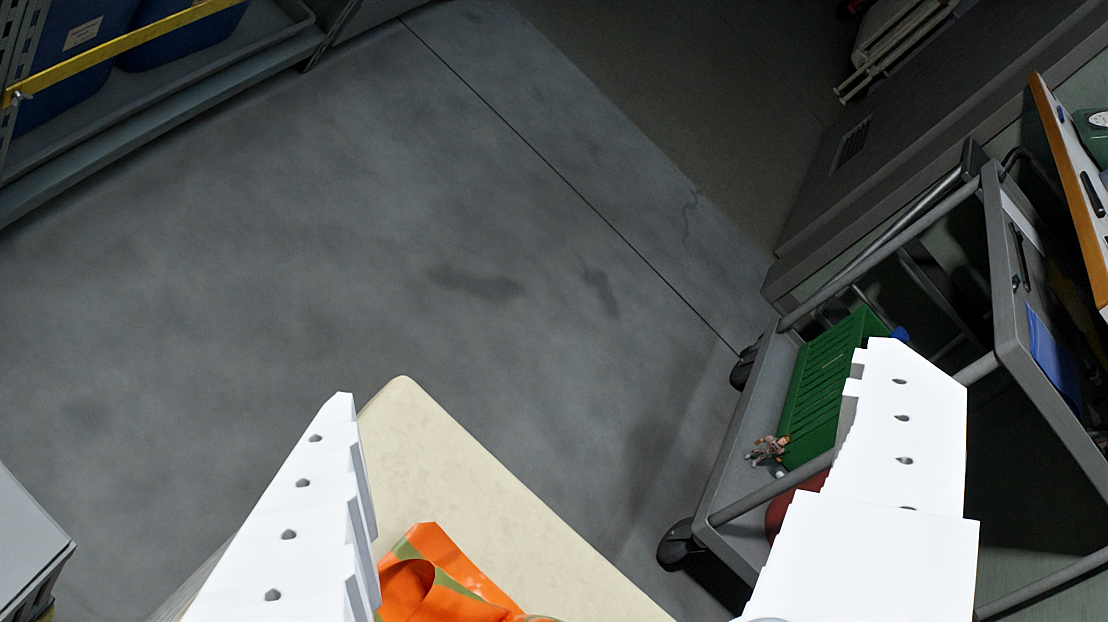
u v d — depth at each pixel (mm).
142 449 1096
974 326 1898
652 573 1538
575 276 1870
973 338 1888
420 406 326
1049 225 1904
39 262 1134
